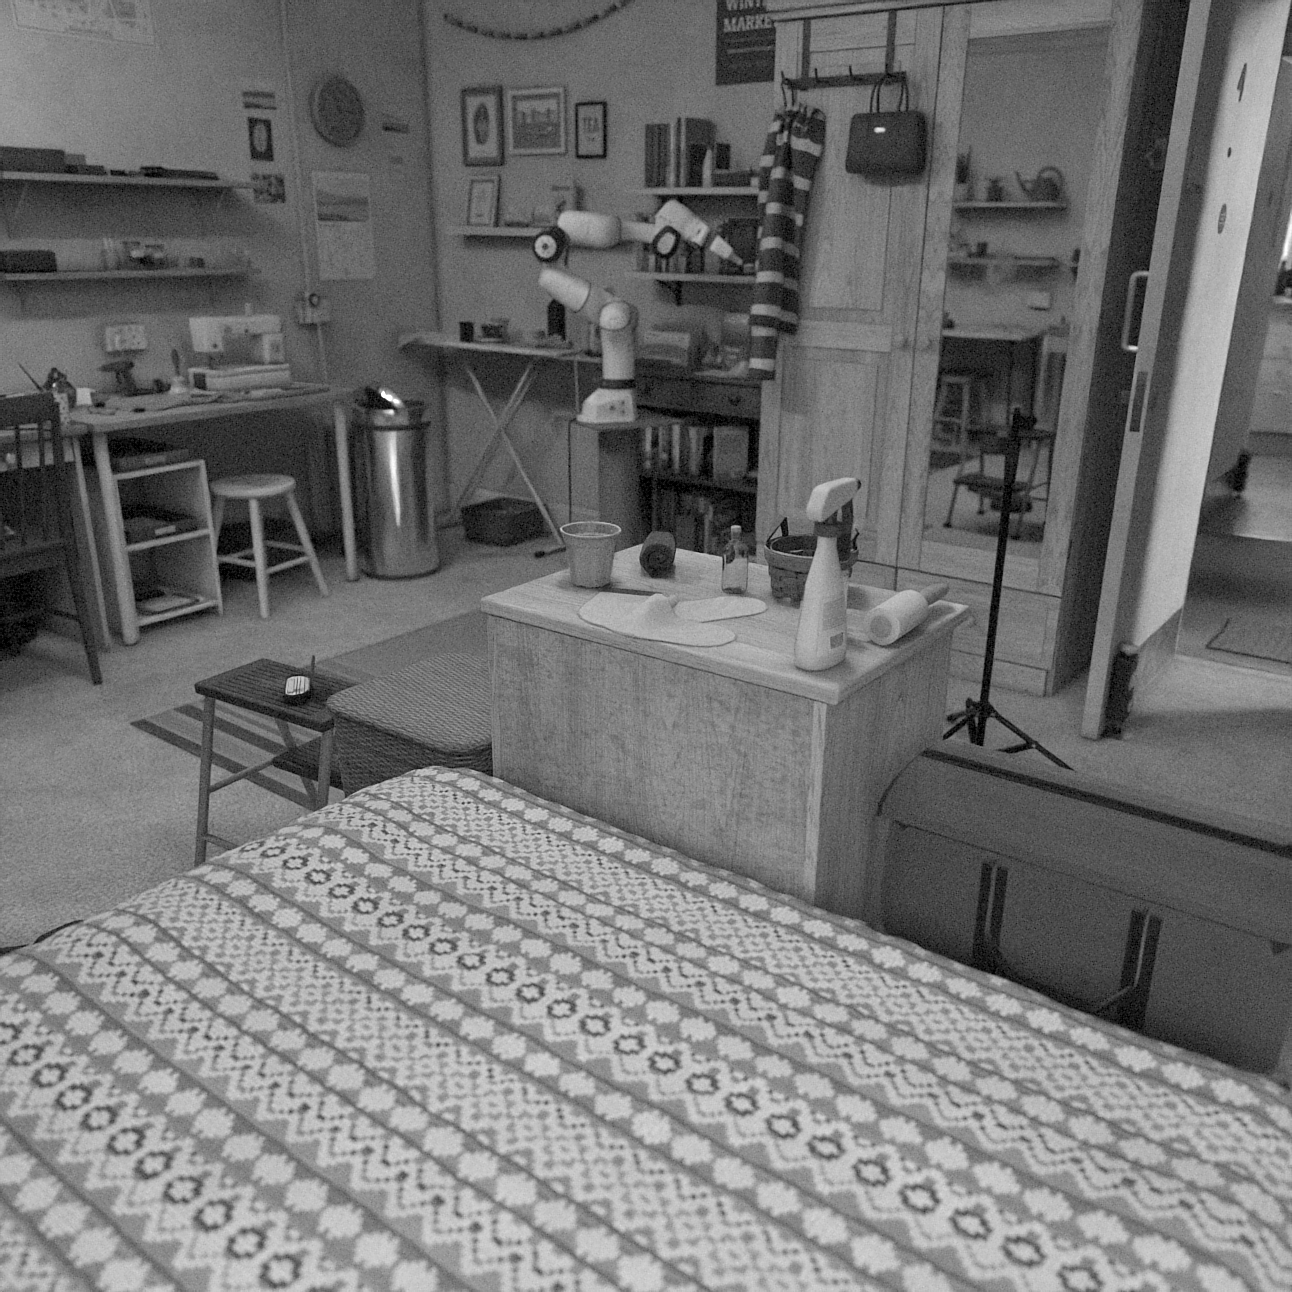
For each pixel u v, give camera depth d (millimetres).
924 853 1445
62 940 1302
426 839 1541
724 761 1568
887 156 3326
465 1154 1022
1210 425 3607
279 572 4742
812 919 1373
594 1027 1181
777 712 1495
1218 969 1264
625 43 4520
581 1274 908
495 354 5337
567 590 1799
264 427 4844
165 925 1323
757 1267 913
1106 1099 1094
